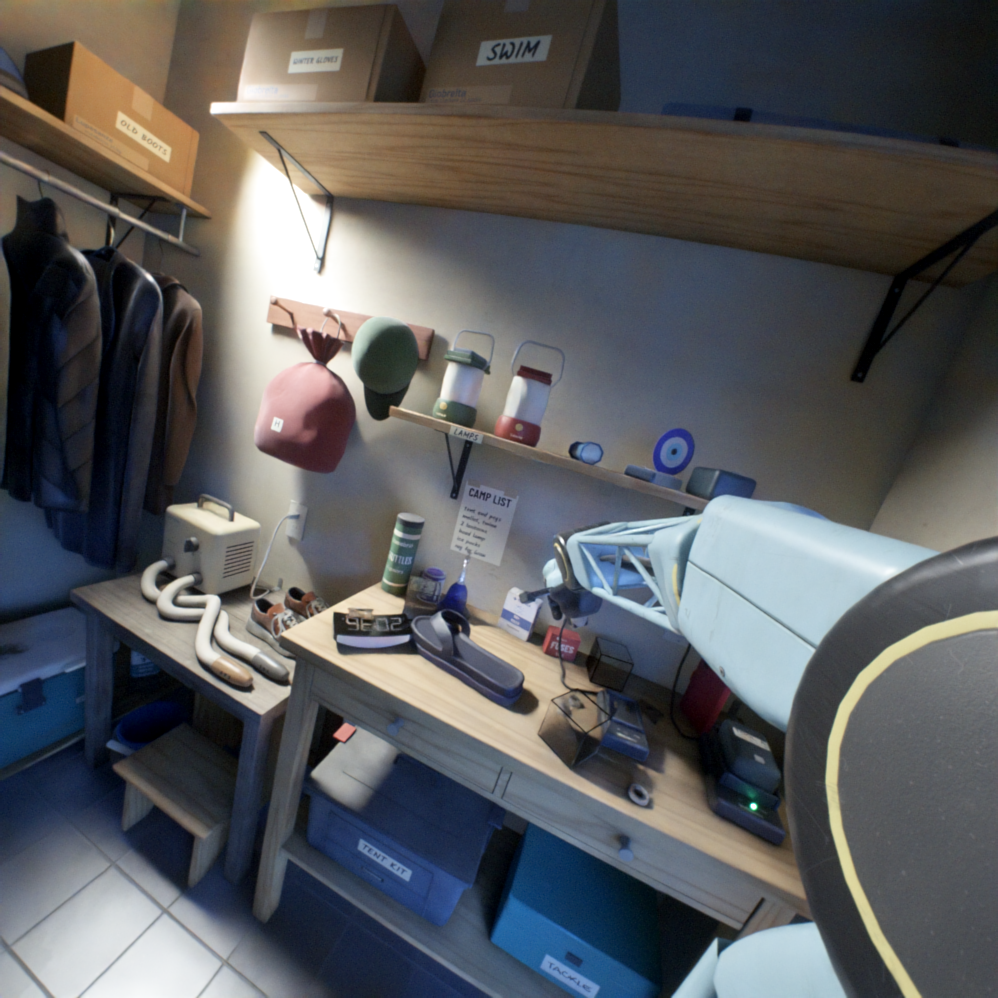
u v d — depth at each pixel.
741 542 0.162
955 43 0.596
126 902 0.838
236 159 1.093
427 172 0.792
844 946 0.071
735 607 0.154
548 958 0.722
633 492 0.871
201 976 0.766
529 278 0.881
